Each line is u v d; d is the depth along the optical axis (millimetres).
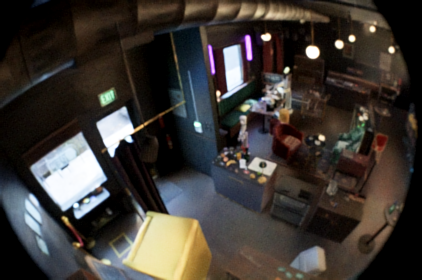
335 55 6815
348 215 1924
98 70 2750
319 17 3735
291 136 4480
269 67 7227
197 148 4106
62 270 1293
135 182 2573
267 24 6696
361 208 1919
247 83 6206
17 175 1797
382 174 3093
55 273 1088
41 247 1236
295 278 1457
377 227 2126
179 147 4612
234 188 3348
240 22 5303
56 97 2298
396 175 2853
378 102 5867
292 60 8555
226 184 3460
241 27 5411
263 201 3102
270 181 3024
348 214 1937
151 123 3944
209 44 4562
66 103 2464
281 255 2478
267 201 3359
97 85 2820
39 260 992
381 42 4696
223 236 3034
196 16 928
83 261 2201
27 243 1002
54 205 2530
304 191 2524
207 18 1019
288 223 2979
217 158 3481
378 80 5678
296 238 2672
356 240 2154
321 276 1891
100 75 2790
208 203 3728
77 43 531
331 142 4567
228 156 3417
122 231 3280
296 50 8114
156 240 1845
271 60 7674
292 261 2322
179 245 1770
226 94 5616
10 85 376
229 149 3645
